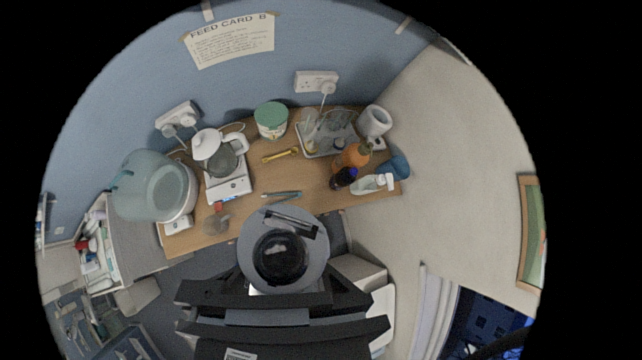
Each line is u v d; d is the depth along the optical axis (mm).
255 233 101
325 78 319
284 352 54
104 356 472
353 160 403
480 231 233
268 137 491
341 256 1452
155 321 1438
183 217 493
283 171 546
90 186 260
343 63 257
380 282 887
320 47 190
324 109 519
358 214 1120
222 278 101
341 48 186
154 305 1411
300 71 299
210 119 436
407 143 444
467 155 201
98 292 499
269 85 352
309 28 113
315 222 105
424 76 159
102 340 1189
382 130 452
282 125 432
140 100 159
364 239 1133
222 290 76
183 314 1452
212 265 1411
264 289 99
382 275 882
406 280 712
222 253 1405
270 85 353
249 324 63
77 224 326
